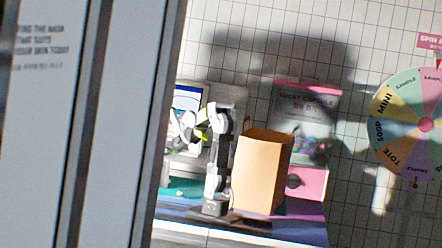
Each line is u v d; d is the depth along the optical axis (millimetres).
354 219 5745
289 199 4996
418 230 5741
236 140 5547
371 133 5398
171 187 4858
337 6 5586
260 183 4648
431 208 5721
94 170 3203
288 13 5600
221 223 4313
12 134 2855
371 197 5724
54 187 3057
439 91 5355
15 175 2901
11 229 2935
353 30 5601
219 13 5613
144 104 3352
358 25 5596
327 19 5597
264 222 4477
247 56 5640
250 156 4635
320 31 5608
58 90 2979
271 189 4642
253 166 4640
